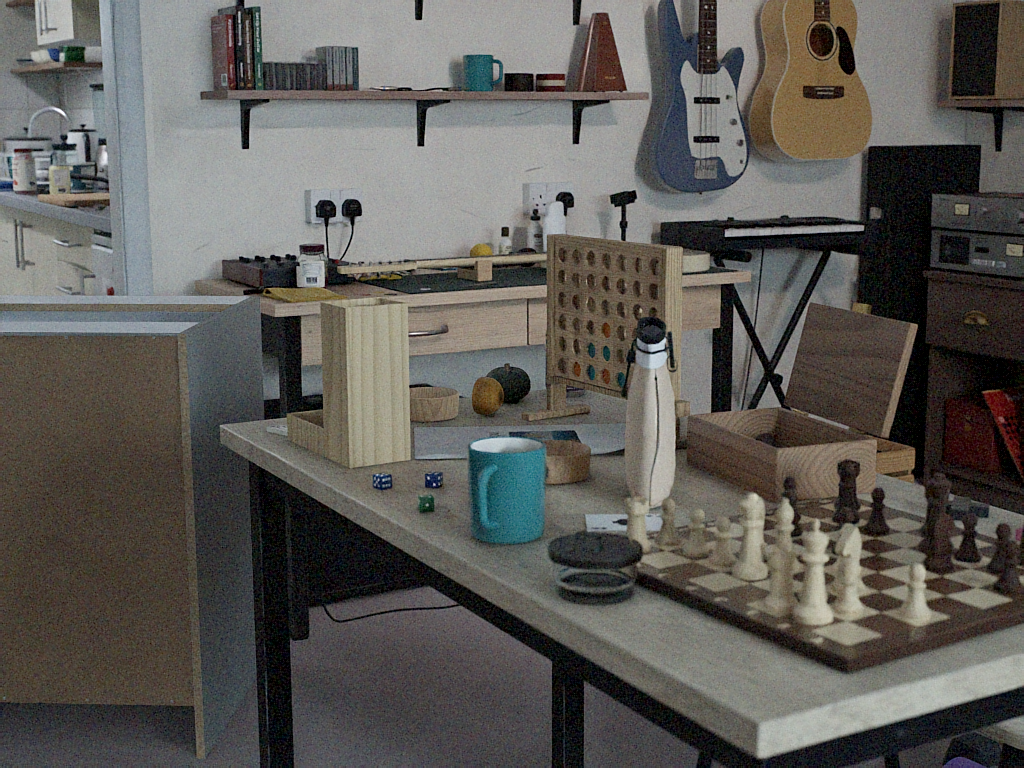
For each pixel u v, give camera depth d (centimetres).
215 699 279.7
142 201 357.1
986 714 122.5
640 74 424.7
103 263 412.0
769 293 461.1
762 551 138.7
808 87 432.8
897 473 420.0
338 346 180.4
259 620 209.0
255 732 284.7
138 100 352.8
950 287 447.8
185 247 365.7
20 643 271.9
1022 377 477.1
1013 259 426.9
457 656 324.4
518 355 418.8
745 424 184.6
